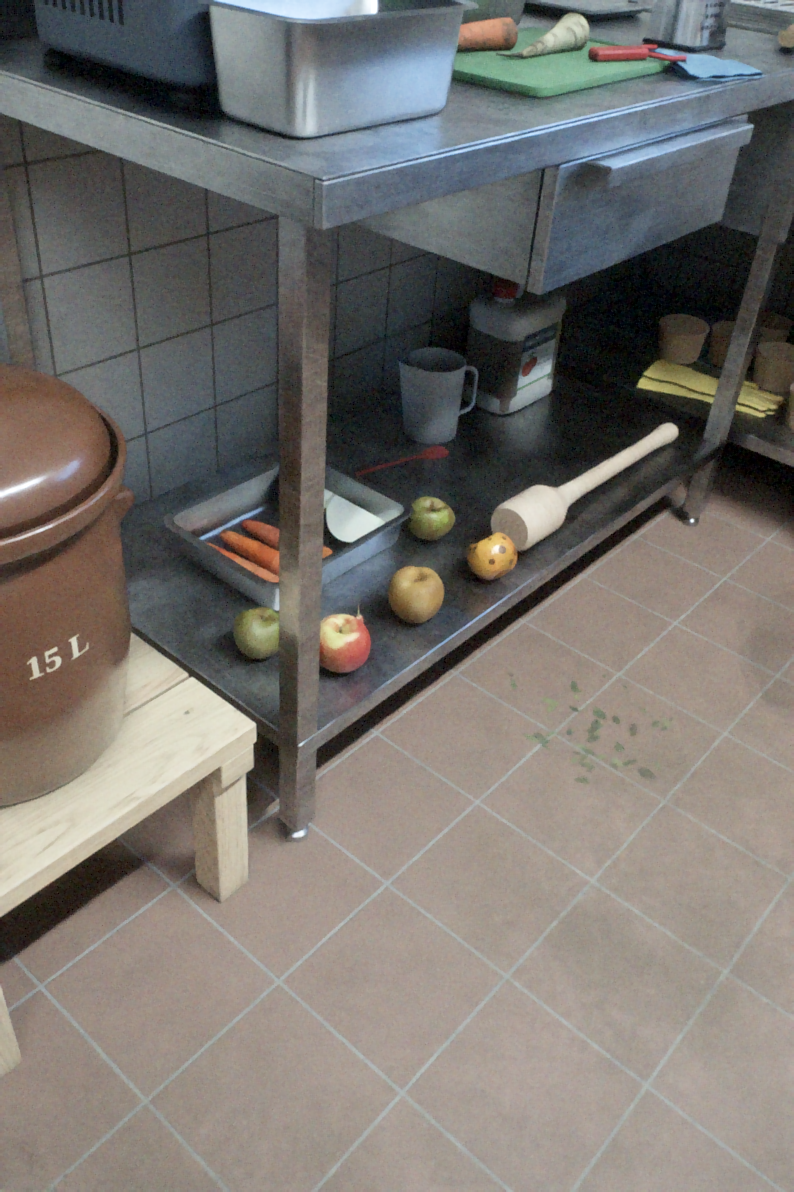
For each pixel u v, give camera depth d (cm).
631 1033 122.1
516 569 162.7
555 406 210.1
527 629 182.7
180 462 178.3
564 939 131.9
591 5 167.1
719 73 131.9
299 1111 112.1
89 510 89.6
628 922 134.6
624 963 129.7
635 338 241.8
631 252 132.3
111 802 106.6
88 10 103.0
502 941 131.0
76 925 128.7
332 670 138.5
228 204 161.1
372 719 161.8
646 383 221.1
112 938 127.5
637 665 176.8
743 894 139.5
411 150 92.9
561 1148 110.9
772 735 165.1
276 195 88.7
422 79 100.0
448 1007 123.2
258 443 191.6
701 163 136.2
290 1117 111.5
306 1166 107.6
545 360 207.0
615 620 186.6
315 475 106.6
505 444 195.6
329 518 164.3
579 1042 120.7
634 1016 123.9
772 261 179.5
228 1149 108.4
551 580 195.2
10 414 90.7
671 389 219.2
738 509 221.0
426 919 132.9
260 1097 113.0
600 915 135.2
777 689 174.3
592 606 189.5
